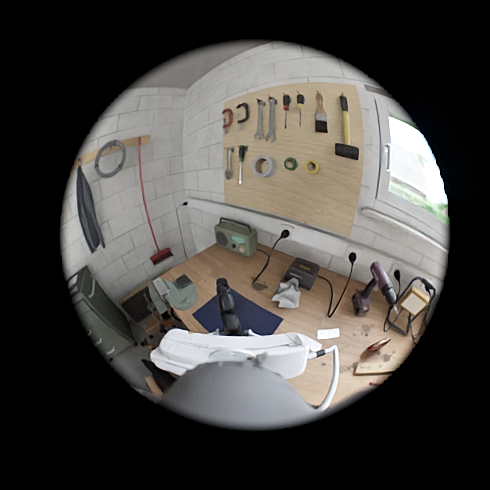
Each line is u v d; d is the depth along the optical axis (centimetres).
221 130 75.5
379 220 41.5
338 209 53.6
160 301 37.2
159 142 85.8
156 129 75.2
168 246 136.1
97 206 53.2
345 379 17.2
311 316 46.6
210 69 44.4
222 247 91.5
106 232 67.3
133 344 62.0
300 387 20.0
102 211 59.4
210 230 130.7
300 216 67.4
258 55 26.4
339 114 32.2
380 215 40.9
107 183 56.6
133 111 42.4
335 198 52.6
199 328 41.4
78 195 28.0
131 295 92.6
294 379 23.4
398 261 38.0
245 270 72.9
